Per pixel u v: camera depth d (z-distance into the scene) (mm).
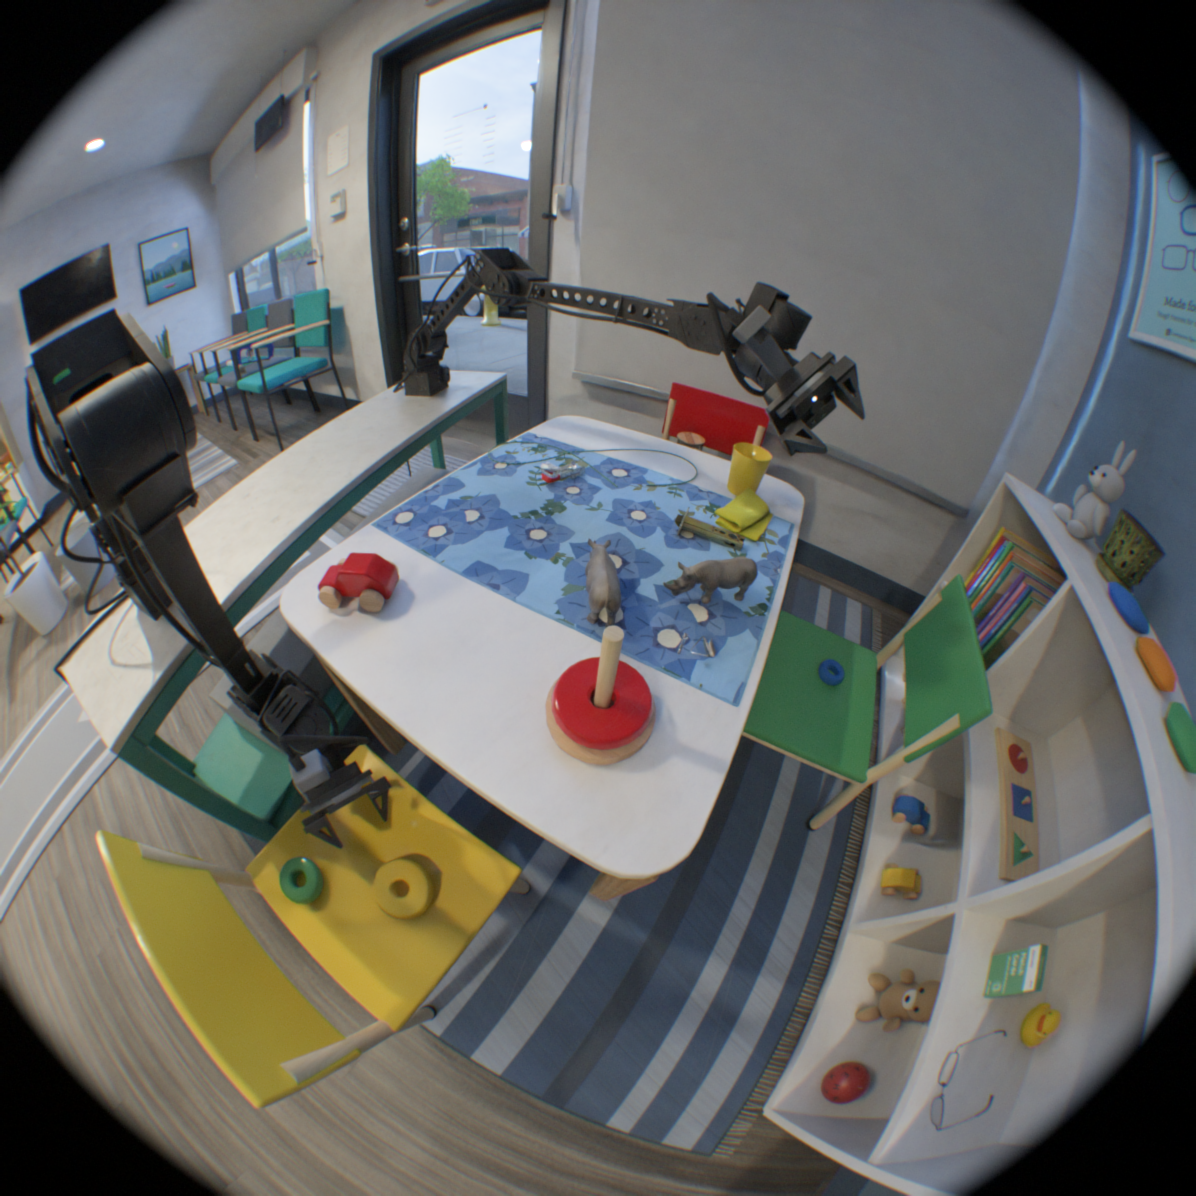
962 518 969
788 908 599
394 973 318
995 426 741
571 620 480
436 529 593
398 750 804
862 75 335
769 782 812
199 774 533
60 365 75
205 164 1274
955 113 272
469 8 455
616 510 658
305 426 2176
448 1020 420
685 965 530
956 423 814
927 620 602
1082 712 393
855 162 541
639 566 560
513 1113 293
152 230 1279
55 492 1478
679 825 314
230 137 1053
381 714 378
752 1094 312
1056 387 573
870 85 348
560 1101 320
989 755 468
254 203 1483
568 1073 366
